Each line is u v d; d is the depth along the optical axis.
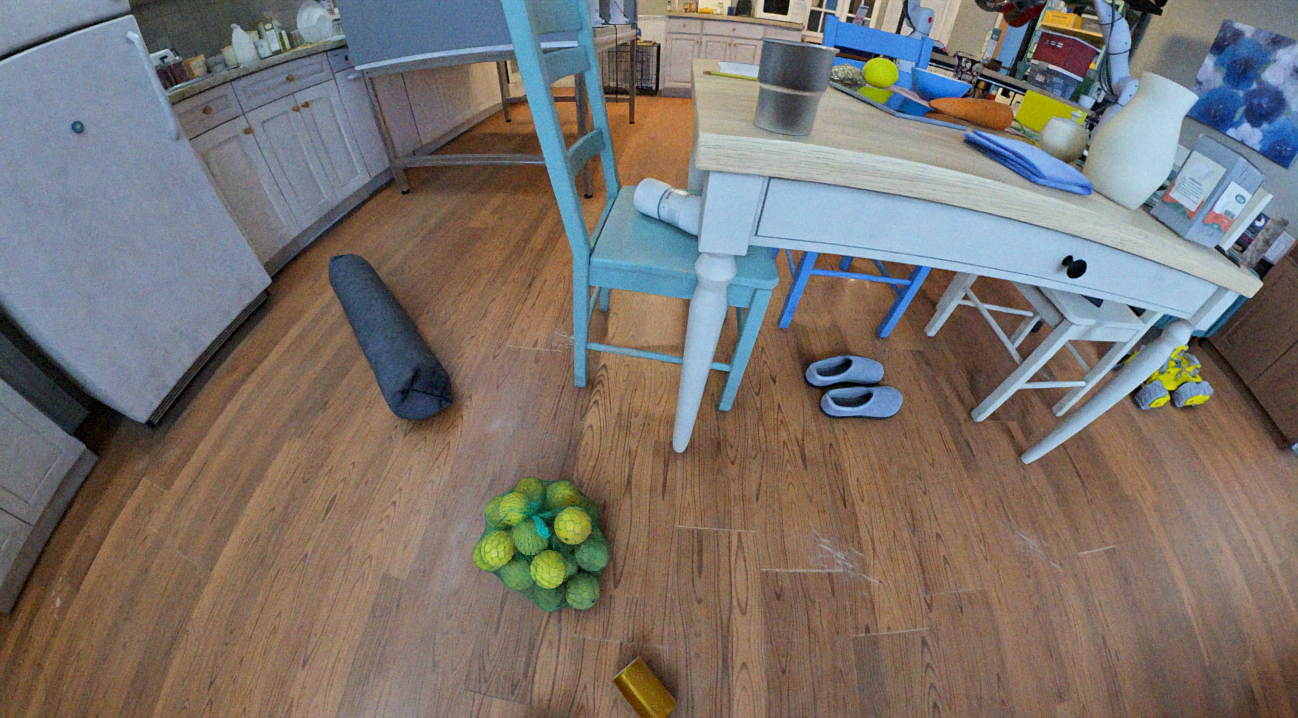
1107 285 0.424
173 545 0.592
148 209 0.698
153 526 0.606
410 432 0.921
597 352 1.148
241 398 0.946
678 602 0.675
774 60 0.314
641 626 0.641
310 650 0.528
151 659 0.391
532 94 0.508
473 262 1.487
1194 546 0.577
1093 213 0.323
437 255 1.526
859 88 0.639
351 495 0.782
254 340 1.133
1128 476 0.790
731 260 0.494
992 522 0.756
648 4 3.650
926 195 0.357
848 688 0.546
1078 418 0.701
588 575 0.655
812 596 0.676
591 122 3.071
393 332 0.950
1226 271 0.306
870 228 0.435
